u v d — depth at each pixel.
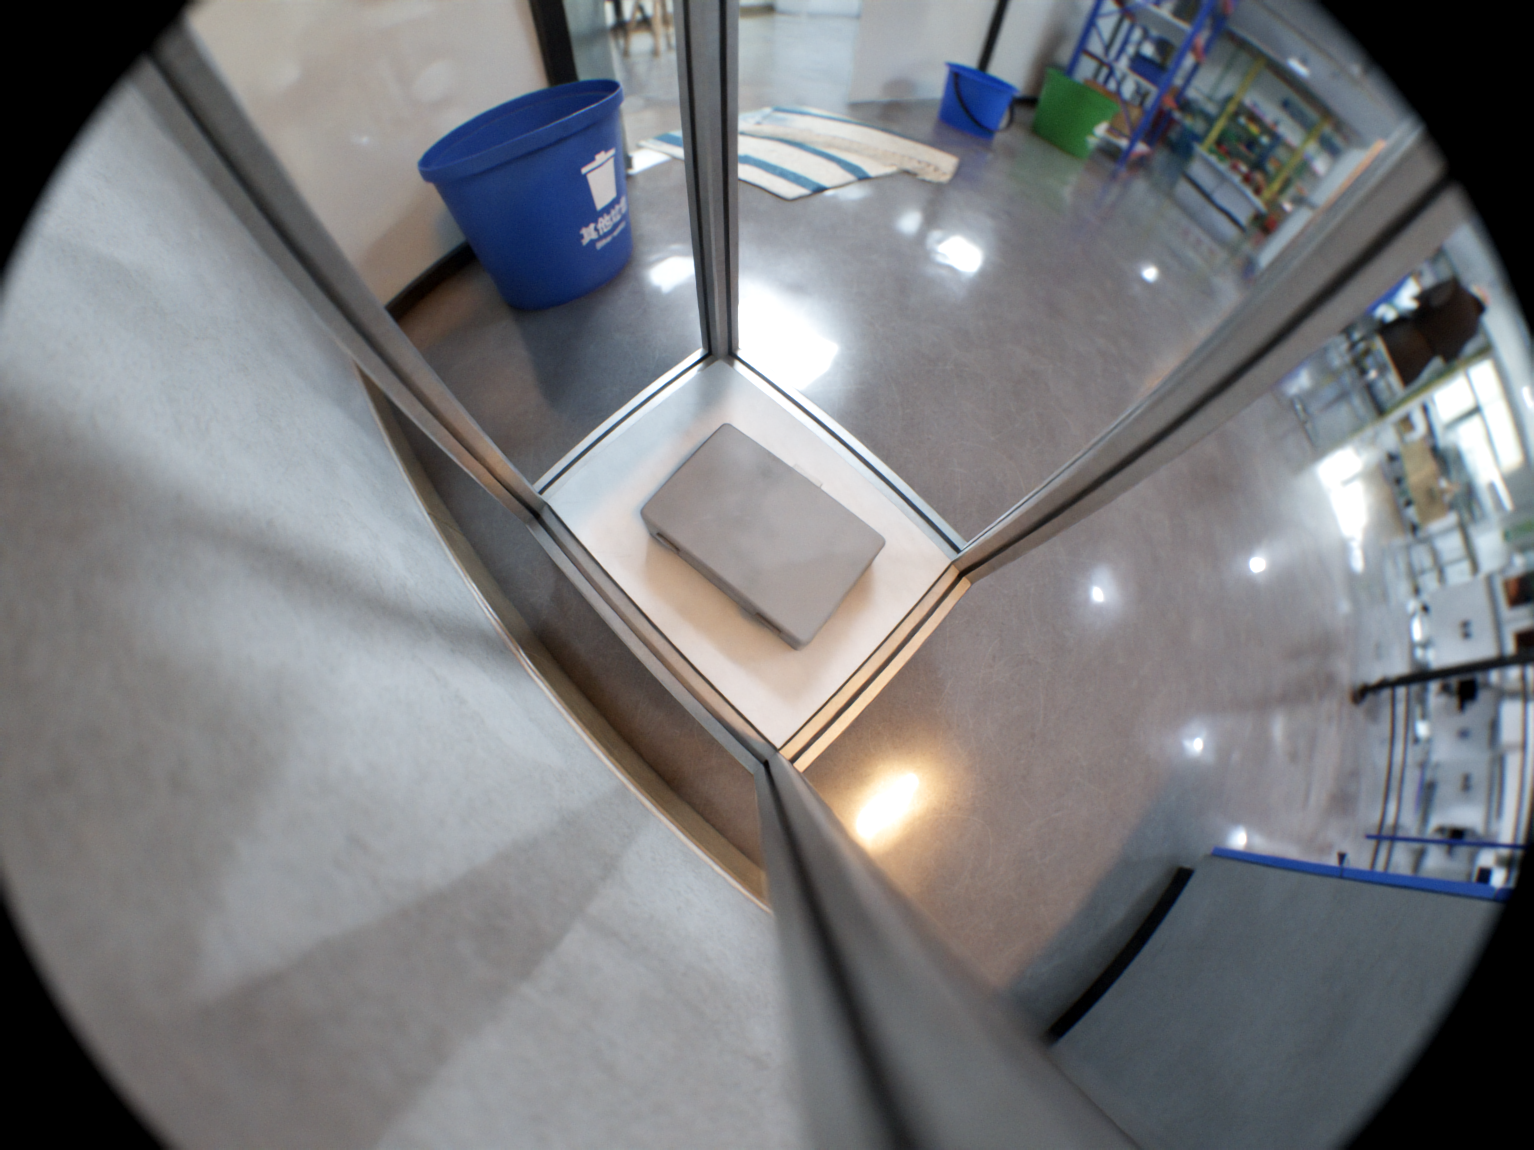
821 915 0.111
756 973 0.256
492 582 0.535
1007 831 0.504
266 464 0.170
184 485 0.083
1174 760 0.517
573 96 0.398
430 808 0.158
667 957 0.206
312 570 0.182
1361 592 0.611
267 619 0.122
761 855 0.500
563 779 0.316
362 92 0.186
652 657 0.418
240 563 0.116
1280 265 0.053
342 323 0.144
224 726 0.070
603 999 0.136
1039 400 0.641
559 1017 0.108
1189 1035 0.172
